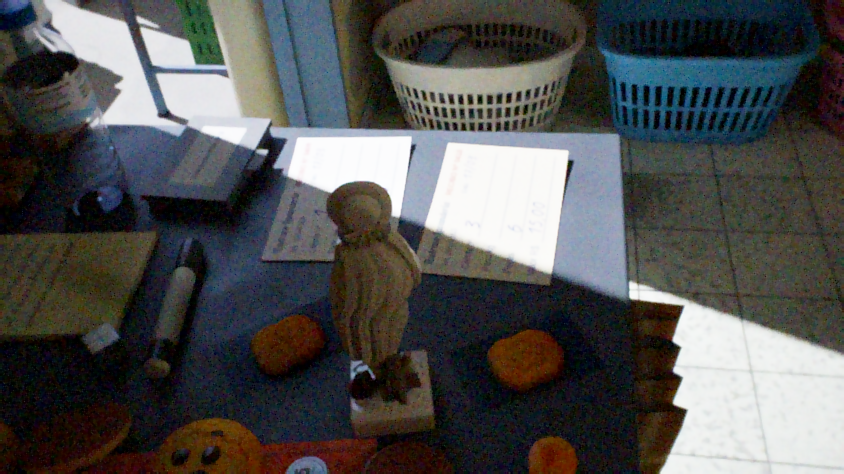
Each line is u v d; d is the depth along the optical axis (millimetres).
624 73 1987
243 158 697
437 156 705
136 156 741
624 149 2112
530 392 519
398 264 432
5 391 555
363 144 718
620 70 1988
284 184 694
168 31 2776
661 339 652
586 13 2297
